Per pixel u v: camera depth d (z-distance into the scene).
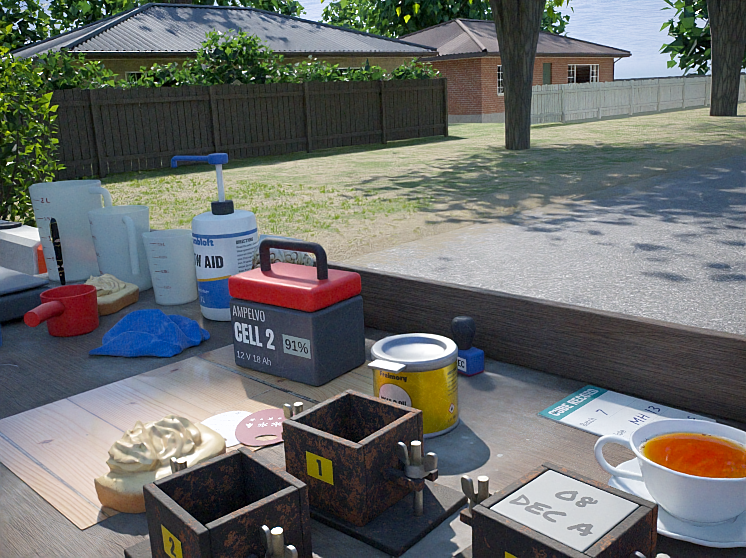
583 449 0.715
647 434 0.624
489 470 0.685
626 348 0.825
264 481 0.557
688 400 0.787
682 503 0.560
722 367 0.754
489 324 0.955
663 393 0.805
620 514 0.469
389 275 1.066
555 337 0.888
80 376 0.975
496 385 0.879
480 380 0.896
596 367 0.857
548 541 0.445
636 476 0.616
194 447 0.679
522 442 0.735
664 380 0.801
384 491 0.608
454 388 0.763
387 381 0.748
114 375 0.973
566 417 0.779
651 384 0.813
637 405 0.800
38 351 1.084
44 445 0.777
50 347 1.100
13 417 0.852
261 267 0.967
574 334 0.869
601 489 0.501
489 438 0.747
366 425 0.676
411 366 0.732
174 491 0.544
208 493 0.564
